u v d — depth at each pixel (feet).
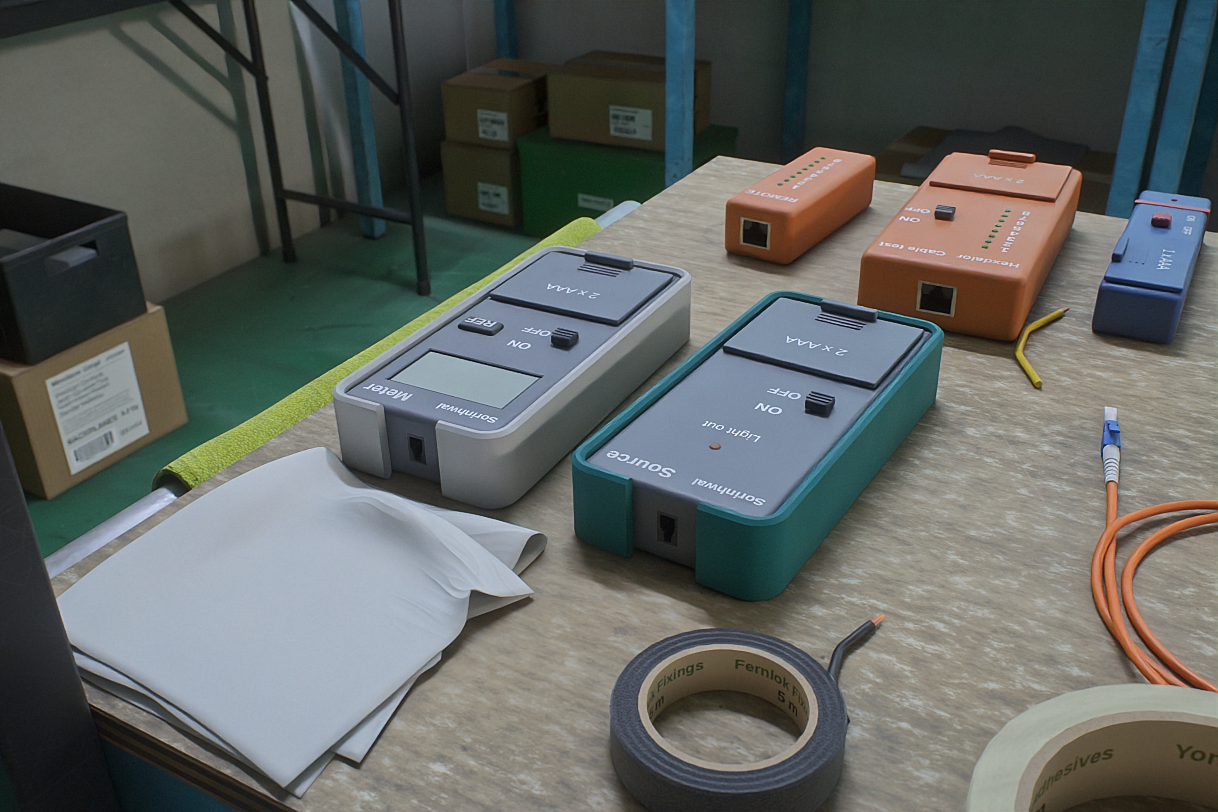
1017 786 0.841
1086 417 1.439
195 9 7.895
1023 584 1.163
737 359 1.396
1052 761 0.869
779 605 1.142
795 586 1.167
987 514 1.267
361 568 1.184
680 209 2.089
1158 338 1.595
